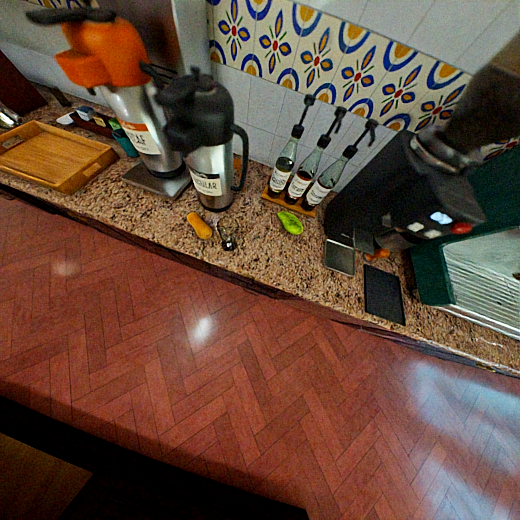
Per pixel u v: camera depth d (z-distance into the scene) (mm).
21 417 762
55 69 641
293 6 333
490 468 1057
